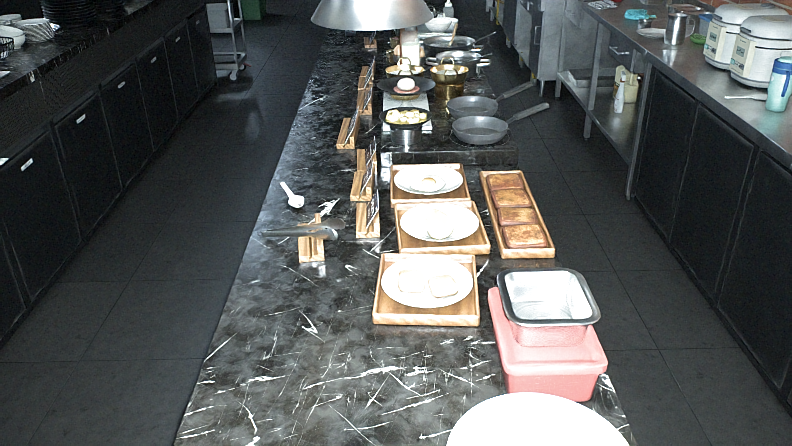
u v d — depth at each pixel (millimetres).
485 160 2053
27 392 2570
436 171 1972
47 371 2676
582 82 5075
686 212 3105
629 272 3242
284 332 1339
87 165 3504
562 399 1021
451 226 1662
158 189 4178
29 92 2955
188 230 3698
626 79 4728
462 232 1649
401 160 2050
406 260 1518
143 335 2872
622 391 2517
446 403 1155
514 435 981
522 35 6396
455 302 1406
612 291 3102
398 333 1329
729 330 2720
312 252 1581
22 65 3026
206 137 4969
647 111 3551
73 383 2611
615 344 2762
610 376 2592
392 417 1128
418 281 1441
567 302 1248
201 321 2953
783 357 2345
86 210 3482
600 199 3946
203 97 5838
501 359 1136
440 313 1372
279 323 1365
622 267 3283
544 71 5553
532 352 1137
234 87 6087
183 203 3997
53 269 3136
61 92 3240
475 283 1436
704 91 2835
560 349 1143
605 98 4858
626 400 2475
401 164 2012
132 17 4092
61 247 3215
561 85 5963
